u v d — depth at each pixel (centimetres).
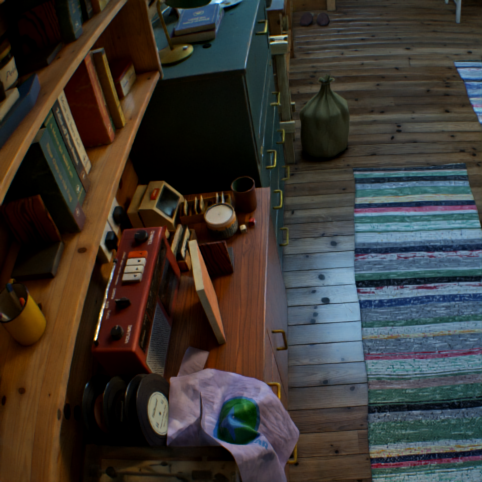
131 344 103.5
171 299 128.4
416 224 247.8
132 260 115.6
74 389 108.7
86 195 90.9
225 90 138.1
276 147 223.4
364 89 317.8
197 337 127.2
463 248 238.9
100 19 81.1
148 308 112.2
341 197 259.7
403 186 263.3
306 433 189.2
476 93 315.3
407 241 241.6
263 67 183.7
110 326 106.1
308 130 260.8
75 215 82.8
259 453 98.0
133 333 105.0
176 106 140.3
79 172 87.7
